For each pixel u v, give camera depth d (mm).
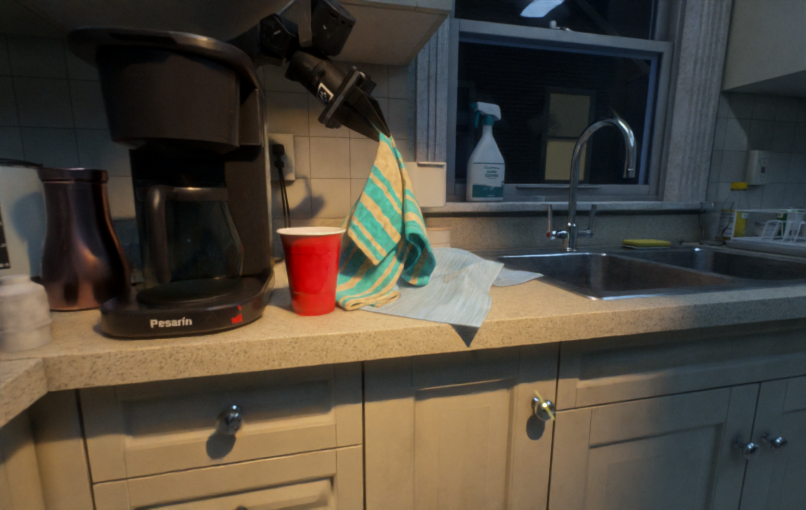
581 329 546
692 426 706
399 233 585
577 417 641
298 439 534
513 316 527
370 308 557
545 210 1169
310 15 583
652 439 699
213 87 441
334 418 542
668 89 1319
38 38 851
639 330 571
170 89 413
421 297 618
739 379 715
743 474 760
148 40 392
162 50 403
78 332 465
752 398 731
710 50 1245
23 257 612
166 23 782
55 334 458
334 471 555
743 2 1212
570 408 641
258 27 659
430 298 612
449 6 727
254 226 597
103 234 567
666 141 1339
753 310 618
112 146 916
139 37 385
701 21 1236
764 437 751
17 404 357
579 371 629
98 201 563
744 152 1352
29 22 778
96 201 560
